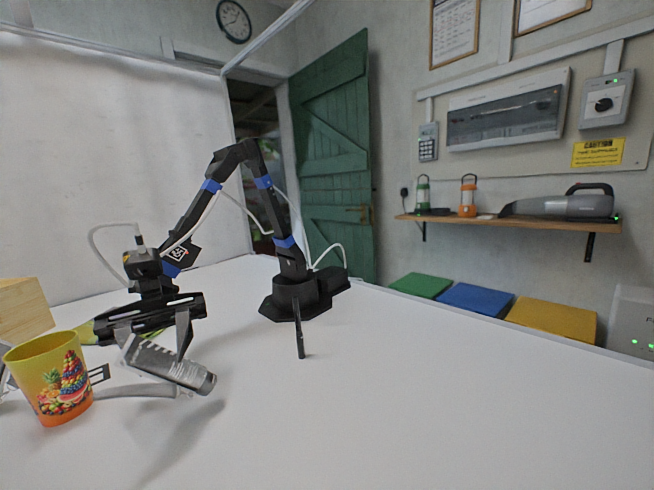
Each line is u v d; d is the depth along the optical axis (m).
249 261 1.206
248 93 3.556
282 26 0.810
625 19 0.939
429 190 1.555
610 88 0.952
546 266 1.286
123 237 0.981
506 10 1.147
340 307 0.703
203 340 0.601
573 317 1.121
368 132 1.660
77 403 0.416
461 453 0.317
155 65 0.984
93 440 0.374
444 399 0.394
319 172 2.083
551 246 1.254
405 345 0.525
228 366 0.506
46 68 0.796
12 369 0.367
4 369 0.430
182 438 0.366
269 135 5.497
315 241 2.373
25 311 0.661
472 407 0.377
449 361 0.471
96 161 0.900
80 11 1.337
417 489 0.285
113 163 0.936
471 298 1.357
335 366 0.482
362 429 0.358
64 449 0.364
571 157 1.122
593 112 0.995
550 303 1.247
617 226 0.940
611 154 1.036
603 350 0.471
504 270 1.427
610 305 1.149
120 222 0.377
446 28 1.362
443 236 1.637
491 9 1.217
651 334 0.951
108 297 0.909
